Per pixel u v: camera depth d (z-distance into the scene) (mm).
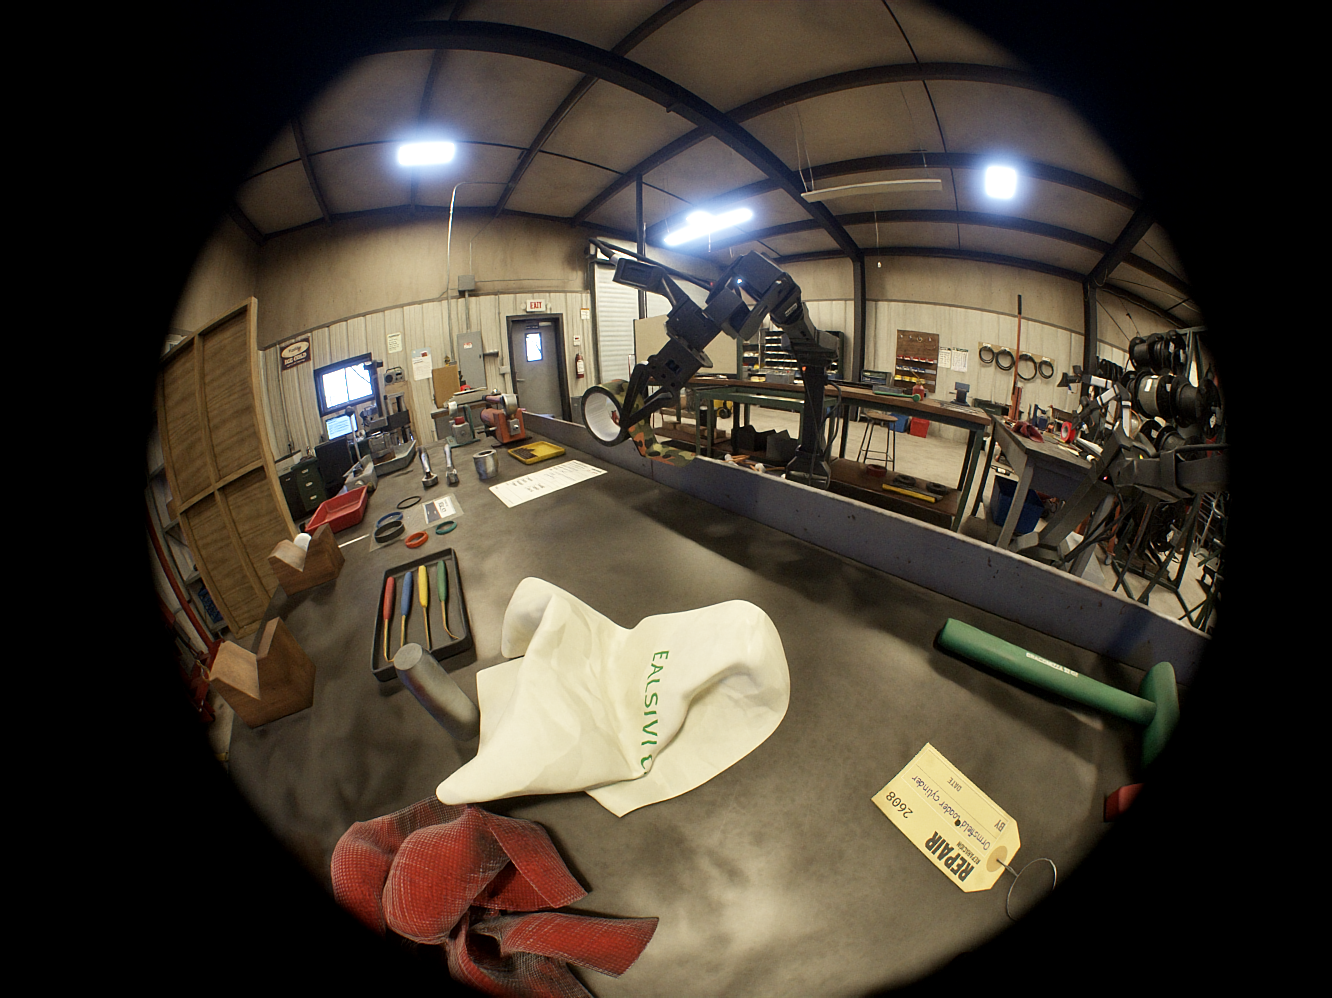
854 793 113
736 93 1375
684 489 524
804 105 1390
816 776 130
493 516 458
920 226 3005
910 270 4079
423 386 3441
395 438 2545
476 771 82
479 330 3806
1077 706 79
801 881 68
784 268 5905
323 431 2423
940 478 2817
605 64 840
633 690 181
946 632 193
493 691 169
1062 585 150
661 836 102
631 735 153
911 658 198
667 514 459
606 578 324
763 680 174
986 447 3602
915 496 1890
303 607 193
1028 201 1147
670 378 279
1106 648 94
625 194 3454
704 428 3625
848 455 3567
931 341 4257
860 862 70
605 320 5209
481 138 1508
